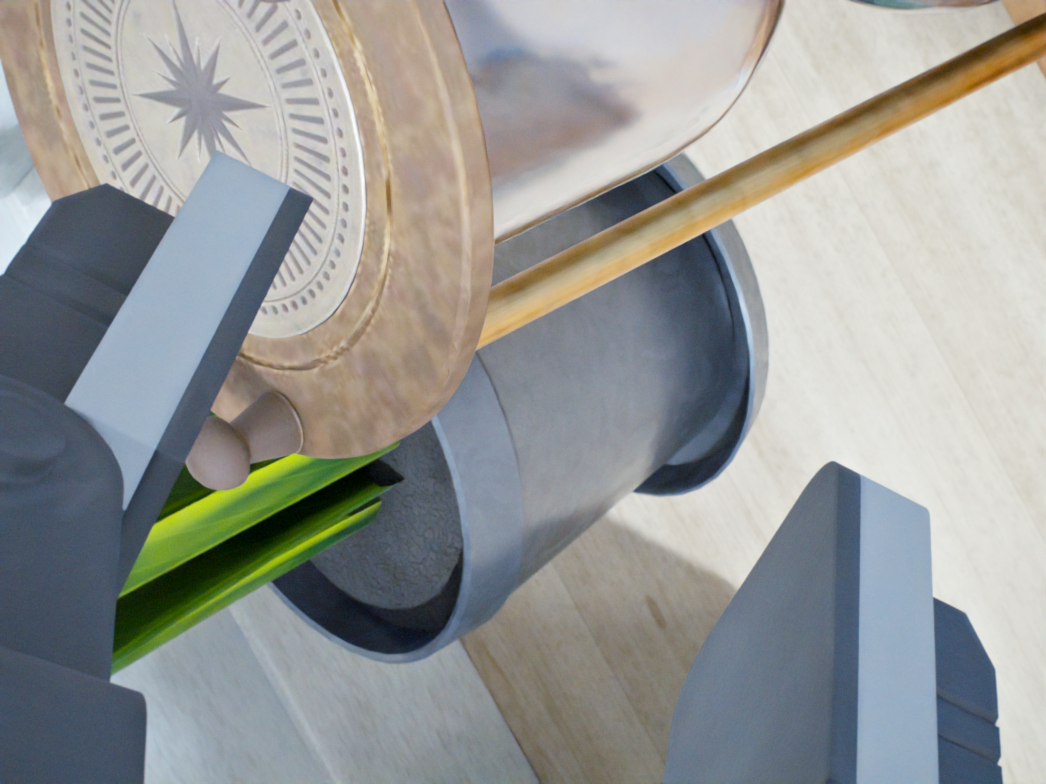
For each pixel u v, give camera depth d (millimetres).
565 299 266
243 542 1164
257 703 1493
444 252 217
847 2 1114
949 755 146
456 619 1153
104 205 152
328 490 1194
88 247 148
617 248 270
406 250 221
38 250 146
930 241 1135
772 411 1261
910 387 1182
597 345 1172
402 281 223
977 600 1205
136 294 138
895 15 1096
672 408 1221
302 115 224
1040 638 1183
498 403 1121
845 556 151
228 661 1492
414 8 207
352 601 1266
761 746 146
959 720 150
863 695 139
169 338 136
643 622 1411
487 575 1142
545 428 1145
